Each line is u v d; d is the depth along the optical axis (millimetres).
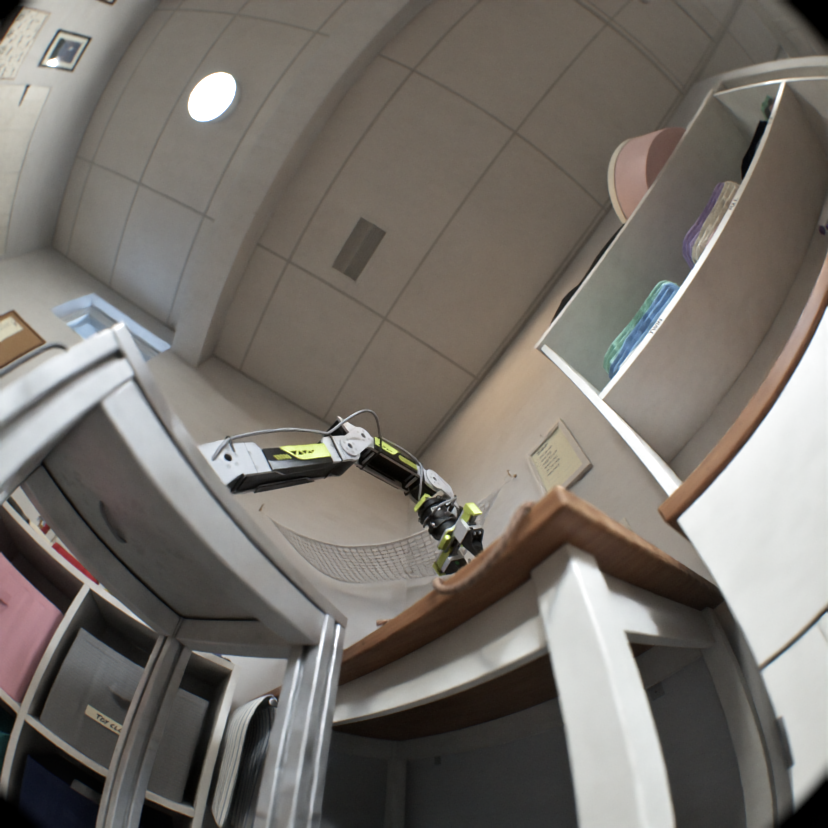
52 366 124
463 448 1709
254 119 1261
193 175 1385
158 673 277
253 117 1252
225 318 1788
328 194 1484
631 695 134
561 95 1155
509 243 1577
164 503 194
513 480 1202
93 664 348
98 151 1189
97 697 300
